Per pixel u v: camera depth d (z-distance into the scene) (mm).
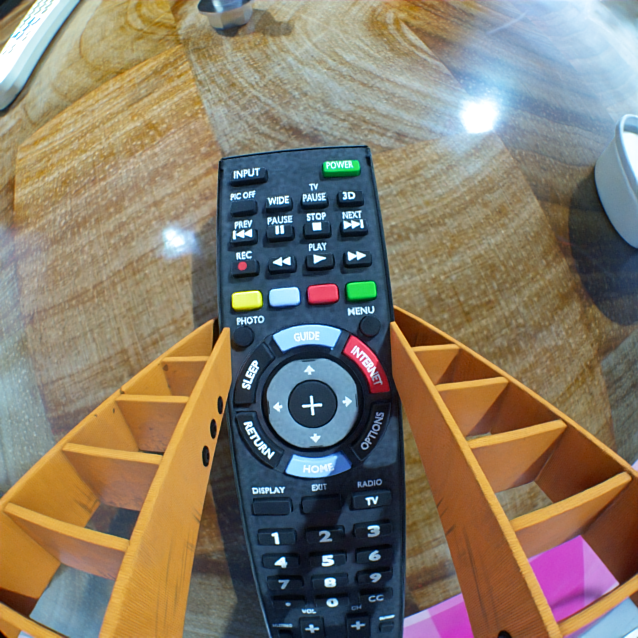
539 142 115
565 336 106
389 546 79
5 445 98
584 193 113
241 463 81
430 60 119
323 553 78
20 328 104
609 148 98
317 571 78
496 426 62
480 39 122
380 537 80
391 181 111
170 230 109
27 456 98
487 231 110
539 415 50
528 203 112
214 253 108
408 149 113
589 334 107
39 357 103
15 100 118
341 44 119
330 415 81
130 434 59
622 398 104
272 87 115
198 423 55
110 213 109
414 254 108
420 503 100
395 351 80
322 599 75
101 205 110
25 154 113
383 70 117
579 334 107
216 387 69
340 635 75
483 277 108
